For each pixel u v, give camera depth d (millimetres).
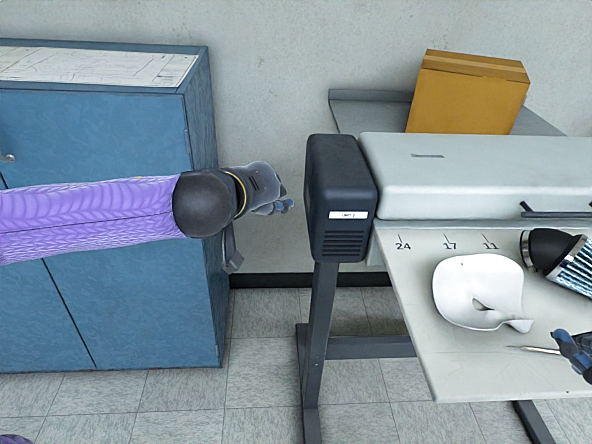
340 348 1175
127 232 367
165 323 1280
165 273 1139
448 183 702
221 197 395
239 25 1143
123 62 985
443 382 481
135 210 361
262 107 1301
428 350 517
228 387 1442
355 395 1444
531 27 1203
